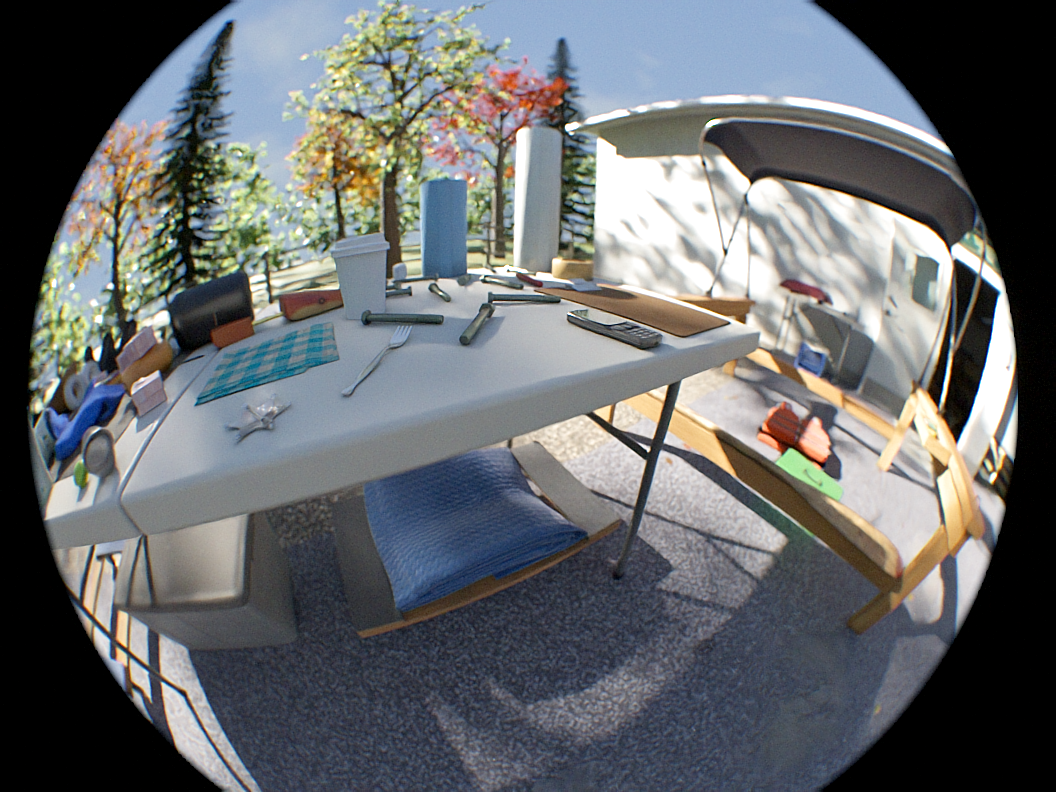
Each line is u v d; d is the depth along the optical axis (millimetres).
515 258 883
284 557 700
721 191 2941
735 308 1748
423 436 208
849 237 1692
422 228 705
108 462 81
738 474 869
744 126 771
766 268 2835
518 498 874
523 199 769
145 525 94
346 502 849
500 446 1358
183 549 372
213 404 201
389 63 2595
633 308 490
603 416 1444
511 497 870
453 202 667
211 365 287
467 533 707
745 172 1150
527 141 672
